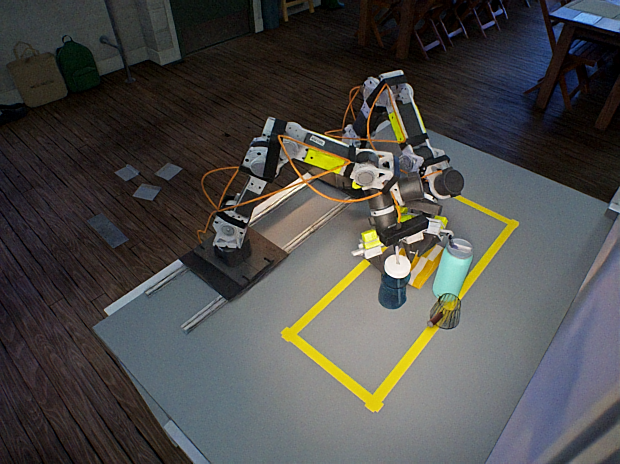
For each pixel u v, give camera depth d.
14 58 3.502
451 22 5.217
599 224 1.389
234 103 3.684
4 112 3.407
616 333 0.405
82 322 2.082
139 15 4.069
